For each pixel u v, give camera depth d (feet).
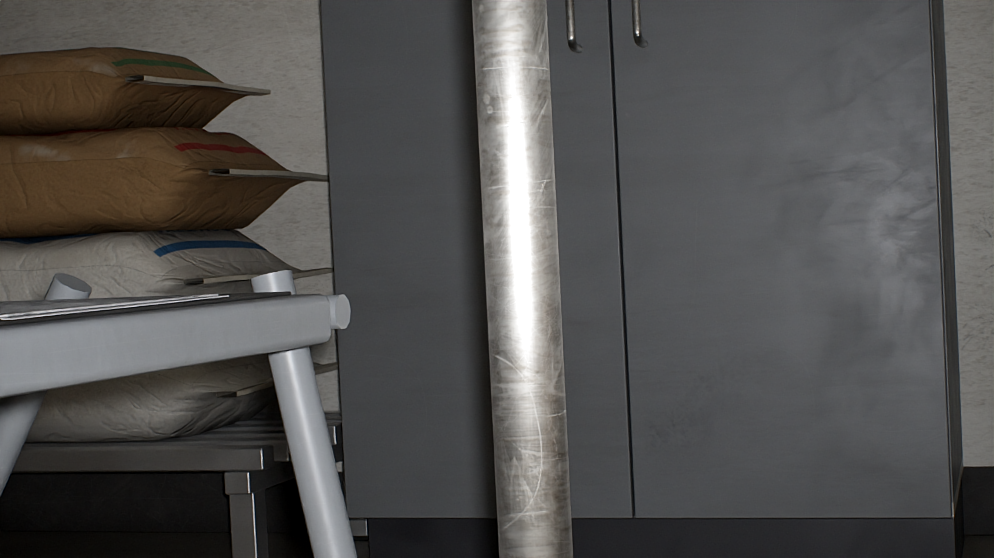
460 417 7.181
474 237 7.134
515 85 2.993
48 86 7.812
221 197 7.992
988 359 7.957
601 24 6.944
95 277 7.650
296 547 8.580
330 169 7.311
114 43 9.219
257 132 8.993
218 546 8.715
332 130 7.302
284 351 2.805
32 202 7.757
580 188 6.995
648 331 6.934
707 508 6.890
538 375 3.007
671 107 6.873
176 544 8.833
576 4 6.972
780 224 6.764
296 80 8.918
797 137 6.732
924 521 6.883
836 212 6.698
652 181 6.907
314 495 2.794
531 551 3.012
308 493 2.797
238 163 8.122
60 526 9.410
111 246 7.670
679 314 6.894
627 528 7.242
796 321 6.759
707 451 6.881
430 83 7.166
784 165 6.750
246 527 7.419
